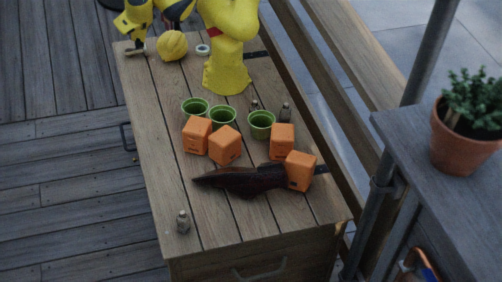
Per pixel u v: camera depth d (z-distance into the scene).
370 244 1.811
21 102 2.945
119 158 2.713
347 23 1.774
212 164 1.944
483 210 0.948
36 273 2.289
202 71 2.269
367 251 1.848
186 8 1.887
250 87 2.215
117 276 2.295
